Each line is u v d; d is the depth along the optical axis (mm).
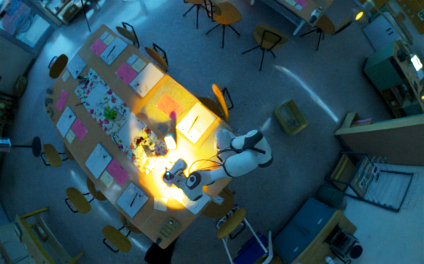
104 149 1454
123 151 1465
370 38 2462
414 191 912
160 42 2367
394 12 1818
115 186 1434
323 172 2250
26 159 2119
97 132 1475
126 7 2431
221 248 2121
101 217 2106
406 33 1772
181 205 1438
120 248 1328
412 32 1691
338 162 2269
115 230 1495
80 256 1900
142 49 2351
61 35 2371
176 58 2346
